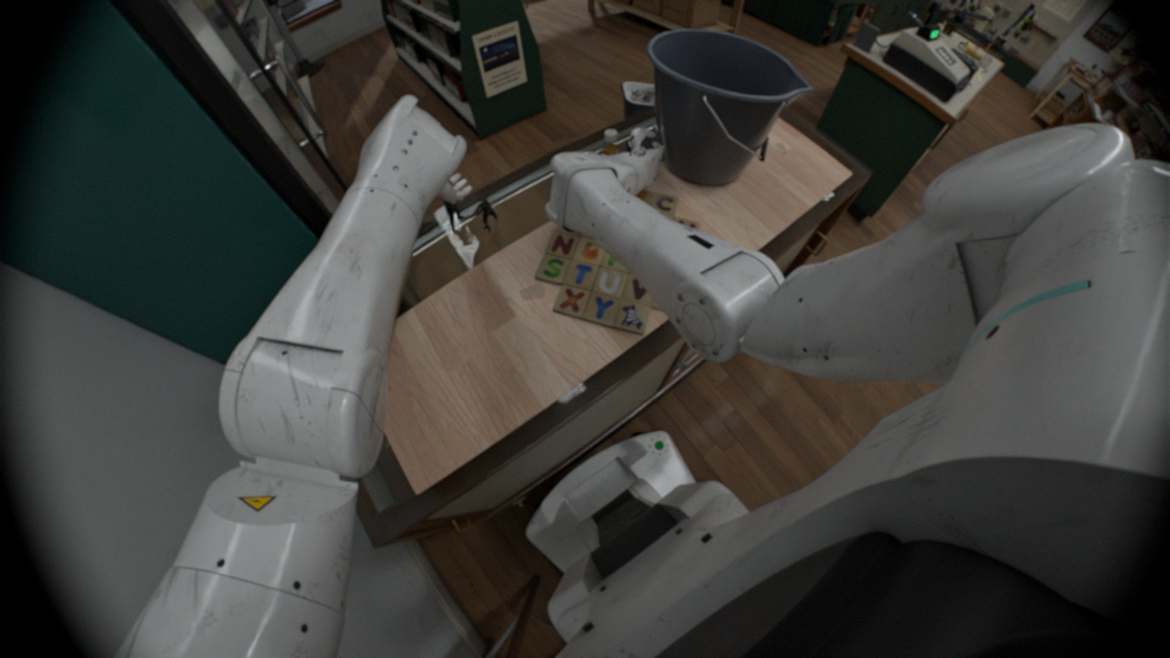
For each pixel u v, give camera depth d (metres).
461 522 0.836
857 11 3.606
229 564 0.094
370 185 0.262
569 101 2.464
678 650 0.080
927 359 0.149
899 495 0.060
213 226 0.554
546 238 0.718
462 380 0.597
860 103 1.489
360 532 0.987
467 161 2.193
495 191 0.806
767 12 3.281
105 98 0.271
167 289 0.542
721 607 0.091
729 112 0.555
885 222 1.971
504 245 1.882
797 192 0.779
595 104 2.439
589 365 0.606
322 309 0.191
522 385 0.593
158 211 0.441
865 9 3.147
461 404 0.579
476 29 1.624
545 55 2.850
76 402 0.323
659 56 0.641
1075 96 3.115
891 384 1.509
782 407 1.494
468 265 1.835
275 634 0.087
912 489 0.056
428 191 0.320
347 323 0.194
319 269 0.206
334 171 1.138
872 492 0.068
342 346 0.184
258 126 0.510
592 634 0.128
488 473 0.543
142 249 0.452
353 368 0.179
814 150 0.855
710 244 0.354
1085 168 0.062
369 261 0.230
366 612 0.739
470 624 1.119
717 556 0.120
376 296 0.222
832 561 0.066
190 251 0.542
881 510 0.067
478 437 0.556
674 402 1.522
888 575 0.058
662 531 0.374
